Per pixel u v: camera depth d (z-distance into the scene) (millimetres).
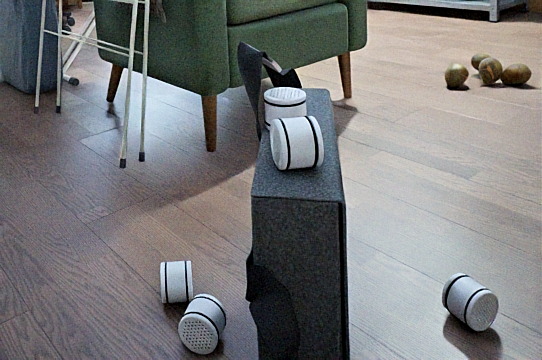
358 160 1383
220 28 1404
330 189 620
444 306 838
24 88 2128
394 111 1697
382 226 1089
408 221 1101
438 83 1934
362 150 1439
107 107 1919
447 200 1169
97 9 1835
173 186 1313
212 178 1340
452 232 1054
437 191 1208
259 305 617
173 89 2074
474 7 2900
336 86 1977
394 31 2787
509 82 1854
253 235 630
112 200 1266
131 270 1005
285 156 646
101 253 1063
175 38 1473
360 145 1470
